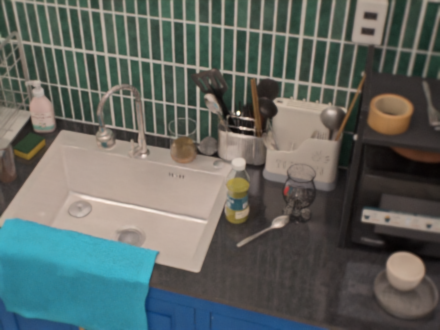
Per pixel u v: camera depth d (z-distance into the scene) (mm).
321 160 2025
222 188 2110
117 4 2055
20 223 2017
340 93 1997
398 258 1785
